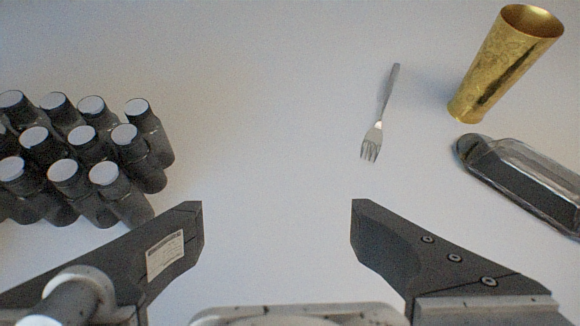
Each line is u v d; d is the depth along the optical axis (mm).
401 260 127
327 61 553
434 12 665
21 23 563
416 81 537
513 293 93
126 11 603
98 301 82
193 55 541
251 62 540
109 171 290
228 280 336
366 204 159
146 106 337
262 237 365
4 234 350
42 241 348
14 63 505
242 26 597
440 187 418
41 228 356
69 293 77
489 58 403
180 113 465
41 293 92
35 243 346
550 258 371
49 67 504
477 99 448
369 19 636
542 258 370
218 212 379
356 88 518
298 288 335
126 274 101
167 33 572
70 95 473
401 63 562
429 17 653
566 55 604
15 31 550
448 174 431
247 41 572
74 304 75
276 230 371
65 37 549
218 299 325
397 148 451
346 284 341
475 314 88
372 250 145
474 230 386
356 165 430
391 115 488
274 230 371
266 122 465
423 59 572
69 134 311
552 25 387
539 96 533
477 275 101
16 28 555
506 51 382
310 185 408
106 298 83
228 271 341
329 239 368
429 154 449
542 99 529
